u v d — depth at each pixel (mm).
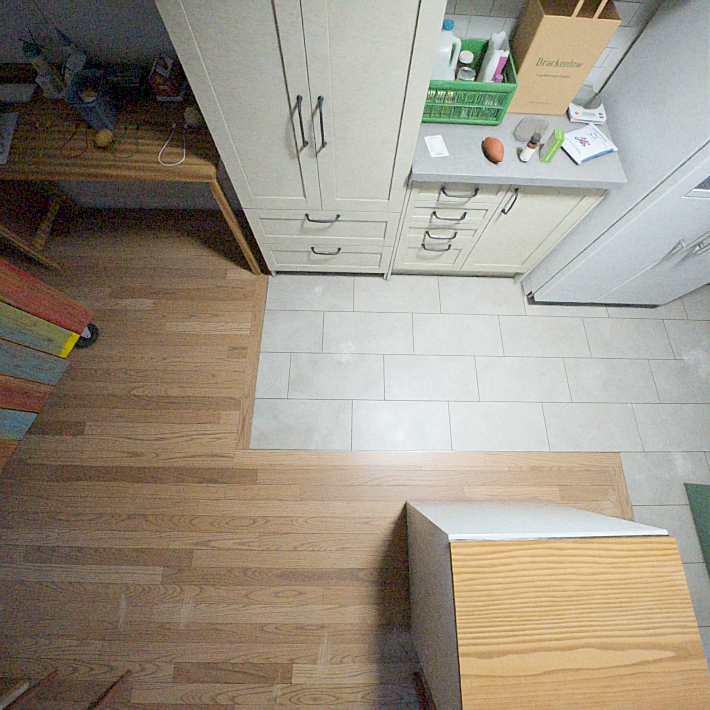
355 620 1530
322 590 1567
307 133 1139
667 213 1252
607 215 1429
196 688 1426
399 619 1537
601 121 1366
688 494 1748
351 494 1712
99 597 1525
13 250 2049
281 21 834
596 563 951
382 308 2074
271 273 2133
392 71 953
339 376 1920
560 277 1755
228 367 1917
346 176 1328
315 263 1947
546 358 1997
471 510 1401
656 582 938
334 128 1128
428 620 1204
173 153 1324
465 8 1223
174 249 2172
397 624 1530
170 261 2141
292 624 1517
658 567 951
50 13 1234
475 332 2039
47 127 1349
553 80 1265
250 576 1576
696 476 1791
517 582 930
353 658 1481
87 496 1667
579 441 1837
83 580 1546
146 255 2151
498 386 1929
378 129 1130
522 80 1266
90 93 1306
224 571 1579
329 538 1641
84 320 1759
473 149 1313
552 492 1744
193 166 1304
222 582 1564
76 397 1832
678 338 2070
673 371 1994
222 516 1659
